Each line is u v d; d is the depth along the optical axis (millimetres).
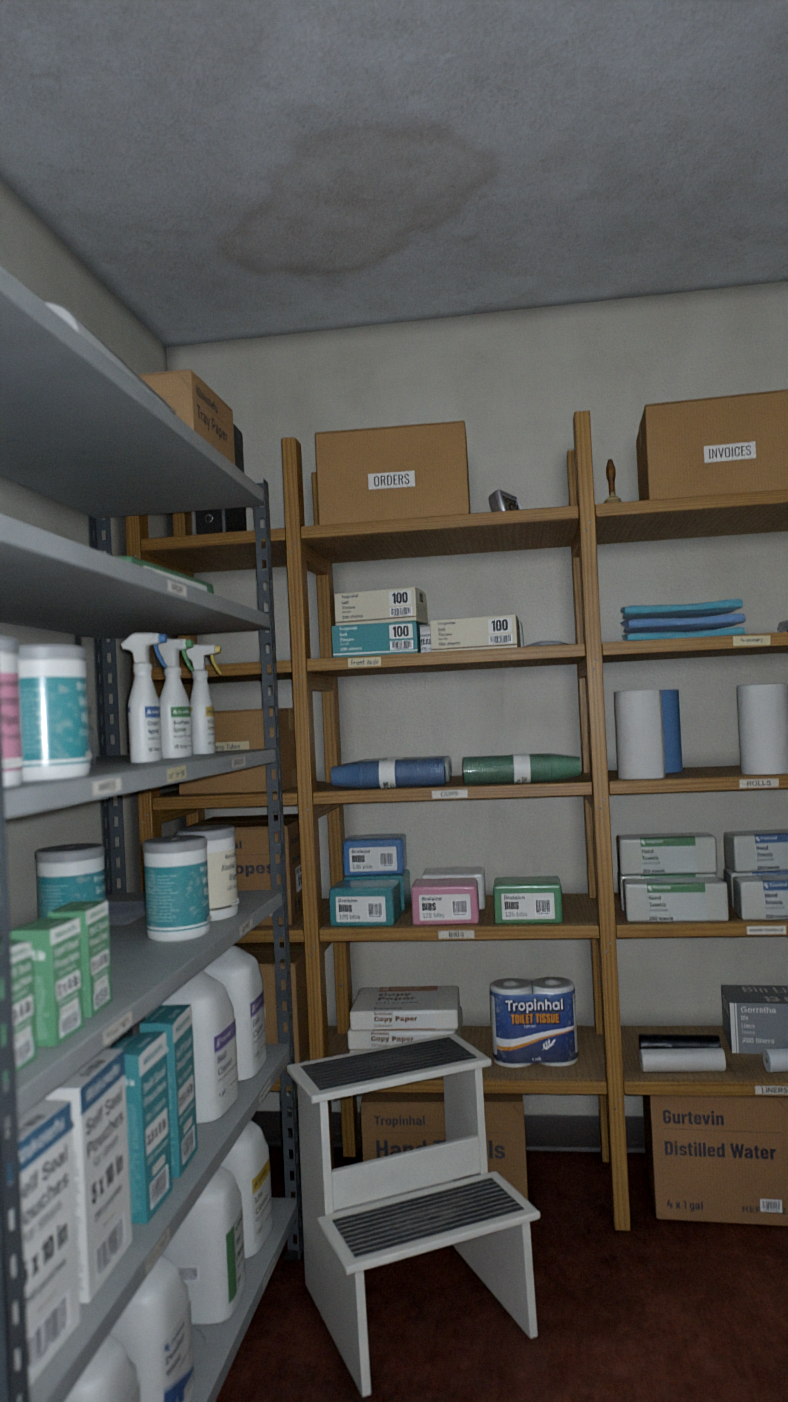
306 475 2731
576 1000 2615
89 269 2296
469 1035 2572
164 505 2151
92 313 2301
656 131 1852
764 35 1598
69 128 1758
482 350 2660
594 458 2615
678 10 1531
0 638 1114
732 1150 2211
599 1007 2542
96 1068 1301
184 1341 1515
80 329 1433
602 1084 2213
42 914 1668
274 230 2157
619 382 2606
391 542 2428
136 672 1706
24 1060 1101
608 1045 2210
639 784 2204
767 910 2181
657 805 2587
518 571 2643
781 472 2198
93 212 2047
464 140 1852
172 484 1967
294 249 2249
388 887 2309
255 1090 1912
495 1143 2310
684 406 2241
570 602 2622
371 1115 2343
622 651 2211
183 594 1611
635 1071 2266
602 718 2215
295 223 2131
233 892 1906
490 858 2650
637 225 2212
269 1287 2048
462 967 2660
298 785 2318
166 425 1580
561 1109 2620
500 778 2280
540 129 1828
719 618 2245
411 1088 2277
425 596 2413
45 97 1669
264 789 2387
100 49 1557
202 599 1709
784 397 2197
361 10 1498
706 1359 1760
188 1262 1733
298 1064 2051
